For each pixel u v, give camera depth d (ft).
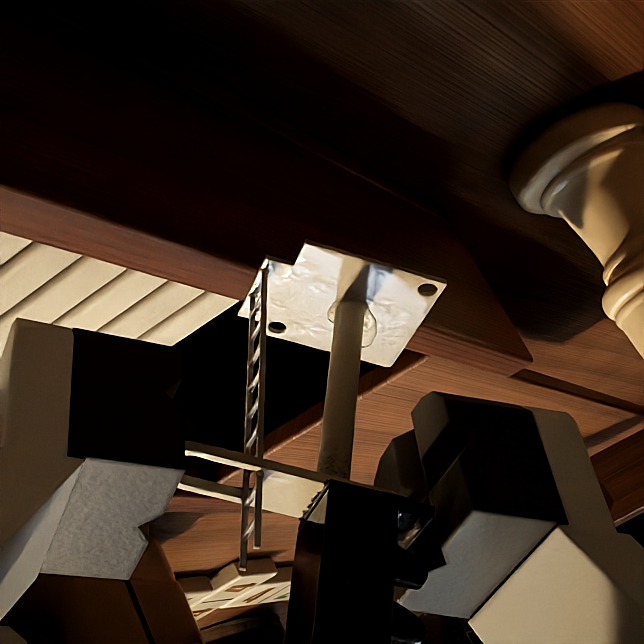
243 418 0.819
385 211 0.678
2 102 0.389
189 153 0.493
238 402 0.823
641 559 0.345
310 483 0.354
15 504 0.282
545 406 0.879
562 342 1.185
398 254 0.647
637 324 0.716
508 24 0.633
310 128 0.648
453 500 0.351
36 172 0.379
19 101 0.399
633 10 0.670
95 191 0.404
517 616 0.365
